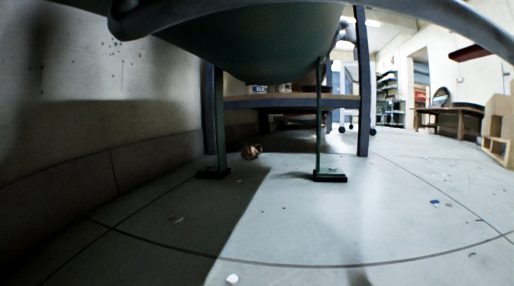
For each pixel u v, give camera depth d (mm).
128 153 311
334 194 313
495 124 712
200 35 125
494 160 631
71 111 162
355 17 486
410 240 172
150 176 386
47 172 121
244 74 297
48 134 122
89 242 139
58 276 70
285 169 471
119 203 253
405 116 4463
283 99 593
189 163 549
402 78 4322
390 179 382
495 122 709
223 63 229
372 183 361
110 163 262
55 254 92
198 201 285
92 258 117
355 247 175
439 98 2790
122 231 179
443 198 265
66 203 156
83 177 197
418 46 3165
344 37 1810
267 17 117
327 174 374
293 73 334
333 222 226
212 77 587
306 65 317
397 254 155
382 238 184
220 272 143
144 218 218
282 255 170
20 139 67
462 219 190
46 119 113
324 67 1977
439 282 106
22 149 73
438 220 201
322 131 1846
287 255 169
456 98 2338
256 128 1466
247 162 549
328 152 699
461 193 276
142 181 358
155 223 210
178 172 450
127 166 310
